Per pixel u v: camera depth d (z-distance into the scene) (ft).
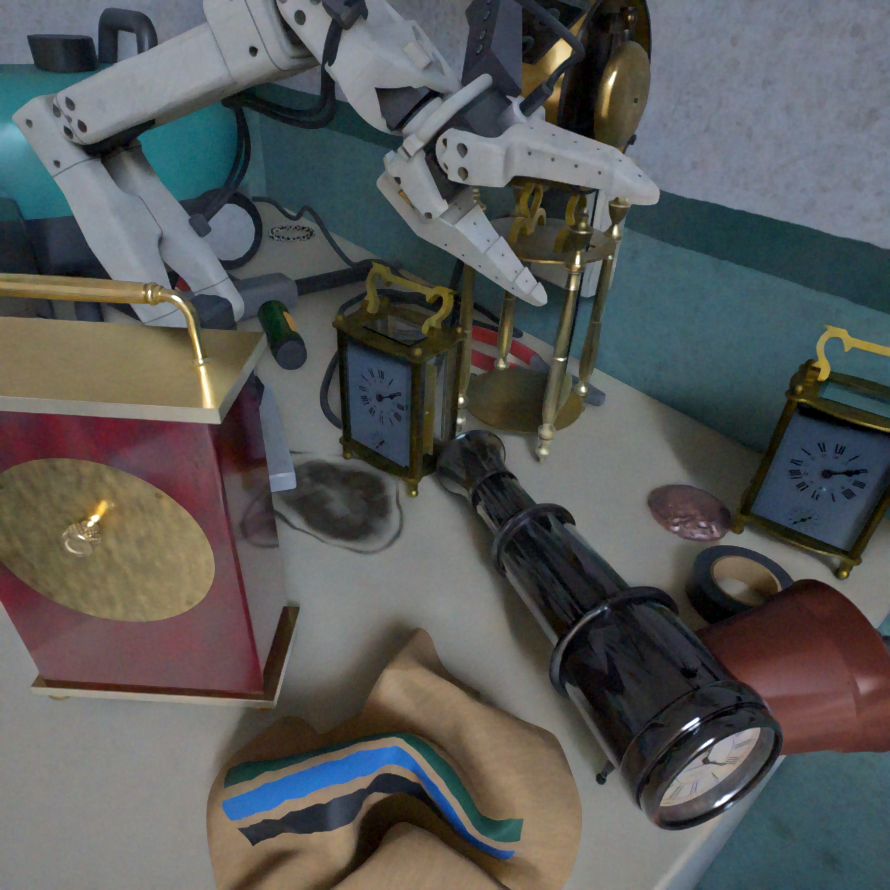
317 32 0.832
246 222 2.597
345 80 0.855
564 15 0.986
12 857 0.871
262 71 0.889
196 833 0.907
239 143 1.182
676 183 1.699
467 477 1.400
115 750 0.998
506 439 1.754
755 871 2.371
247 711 1.062
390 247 2.839
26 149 2.084
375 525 1.446
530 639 1.210
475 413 1.692
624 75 1.189
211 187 2.533
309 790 0.750
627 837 0.931
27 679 1.090
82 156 1.055
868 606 1.320
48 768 0.970
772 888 2.331
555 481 1.612
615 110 1.214
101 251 1.107
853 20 1.289
